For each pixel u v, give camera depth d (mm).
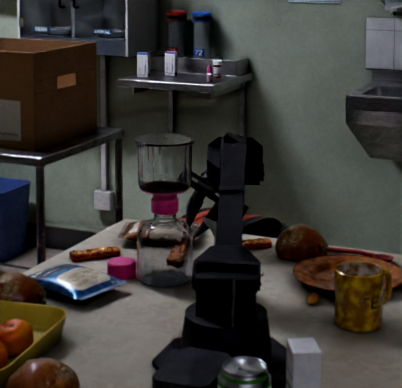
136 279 1816
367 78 3703
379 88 3568
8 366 1348
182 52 4005
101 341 1531
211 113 3979
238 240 1487
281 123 3860
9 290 1624
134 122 4127
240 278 1415
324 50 3760
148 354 1483
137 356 1475
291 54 3816
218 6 3920
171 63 3771
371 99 3309
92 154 4226
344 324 1576
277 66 3844
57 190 4316
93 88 2929
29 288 1636
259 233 3056
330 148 3789
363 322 1565
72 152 2717
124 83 3668
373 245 3757
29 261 4173
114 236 2083
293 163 3856
